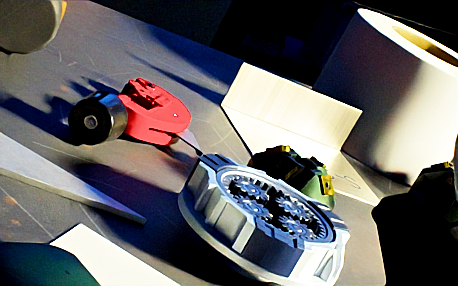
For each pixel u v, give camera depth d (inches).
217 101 33.54
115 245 20.51
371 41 35.10
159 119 26.19
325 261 21.77
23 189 20.87
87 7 36.22
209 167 22.61
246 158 29.68
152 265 20.62
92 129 24.19
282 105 33.79
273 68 171.19
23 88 26.01
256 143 31.26
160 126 26.24
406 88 34.46
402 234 11.07
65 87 27.61
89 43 32.39
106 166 24.07
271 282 22.71
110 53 32.52
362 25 35.67
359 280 25.40
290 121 34.14
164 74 33.36
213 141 29.61
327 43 186.05
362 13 36.60
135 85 27.80
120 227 21.48
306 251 21.01
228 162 23.46
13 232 19.07
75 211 21.13
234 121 32.22
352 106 35.34
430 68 34.15
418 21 12.39
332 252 21.73
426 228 11.45
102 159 24.33
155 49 35.60
